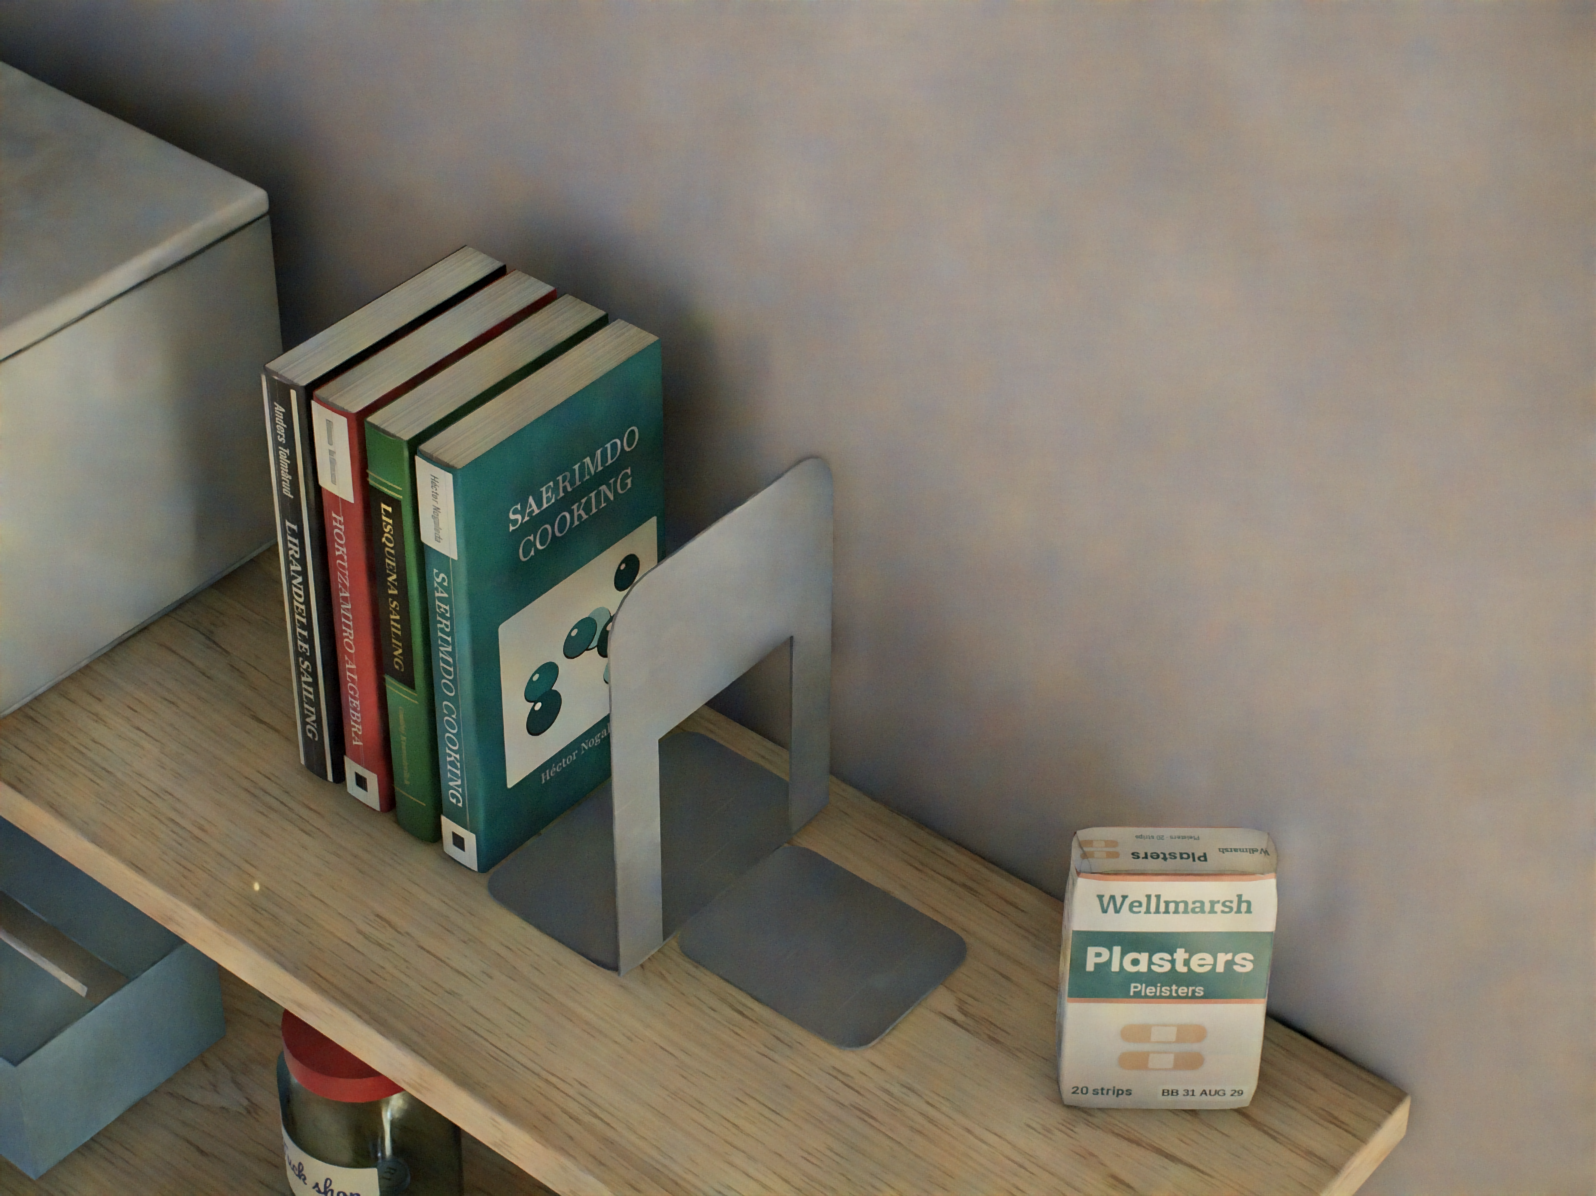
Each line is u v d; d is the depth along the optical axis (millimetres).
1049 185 1082
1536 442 996
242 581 1391
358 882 1238
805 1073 1159
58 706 1323
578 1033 1174
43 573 1304
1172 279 1064
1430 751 1080
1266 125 1011
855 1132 1136
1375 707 1088
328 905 1228
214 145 1388
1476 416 1007
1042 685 1192
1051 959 1206
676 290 1231
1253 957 1104
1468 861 1090
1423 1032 1140
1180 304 1067
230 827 1264
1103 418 1112
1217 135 1026
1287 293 1035
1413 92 970
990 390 1143
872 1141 1133
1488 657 1046
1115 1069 1134
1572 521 1000
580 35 1204
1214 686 1133
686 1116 1142
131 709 1321
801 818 1260
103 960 1545
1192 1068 1133
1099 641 1162
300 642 1253
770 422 1228
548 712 1237
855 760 1283
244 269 1334
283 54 1328
